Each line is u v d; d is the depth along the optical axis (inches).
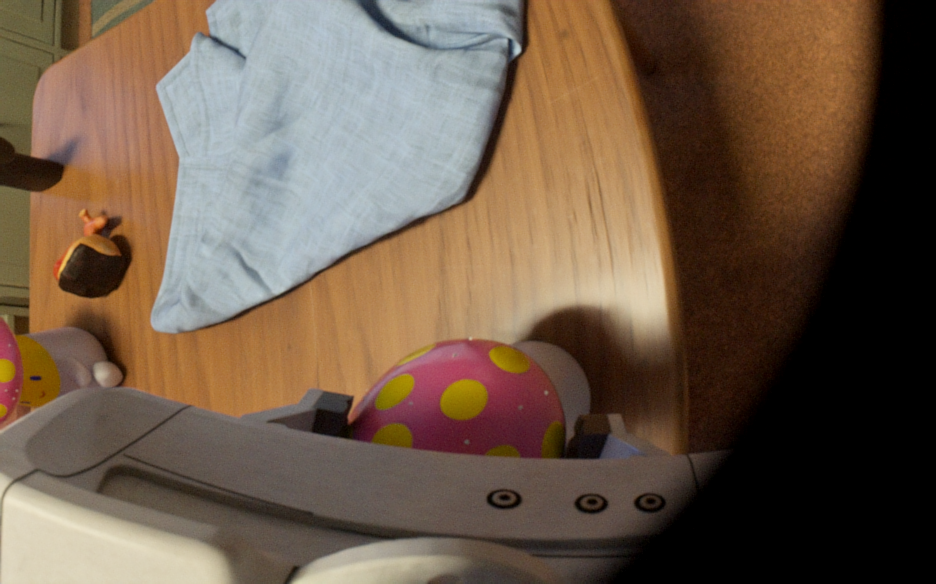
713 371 15.98
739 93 19.49
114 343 16.46
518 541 3.07
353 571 2.81
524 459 4.26
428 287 10.64
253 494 4.29
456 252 10.47
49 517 3.54
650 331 7.03
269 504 4.12
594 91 9.34
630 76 8.90
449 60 10.75
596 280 8.18
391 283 11.27
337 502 4.07
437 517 3.63
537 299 8.90
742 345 15.33
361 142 12.01
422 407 5.99
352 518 3.82
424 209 10.52
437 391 6.08
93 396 5.92
